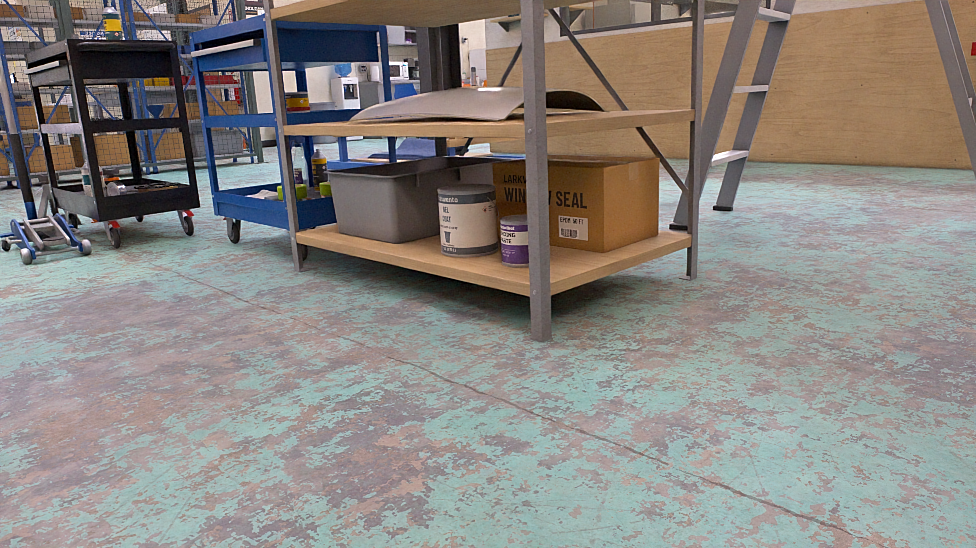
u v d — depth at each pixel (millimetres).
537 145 1547
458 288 2167
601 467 1096
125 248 3067
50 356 1722
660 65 5722
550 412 1294
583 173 1924
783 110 5078
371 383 1466
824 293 1938
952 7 4213
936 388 1314
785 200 3505
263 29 2382
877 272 2123
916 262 2216
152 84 6857
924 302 1819
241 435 1259
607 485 1045
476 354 1604
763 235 2718
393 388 1436
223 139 7234
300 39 2500
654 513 970
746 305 1866
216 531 975
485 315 1887
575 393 1371
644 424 1230
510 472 1094
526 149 1570
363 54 2695
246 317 1970
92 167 2927
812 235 2678
